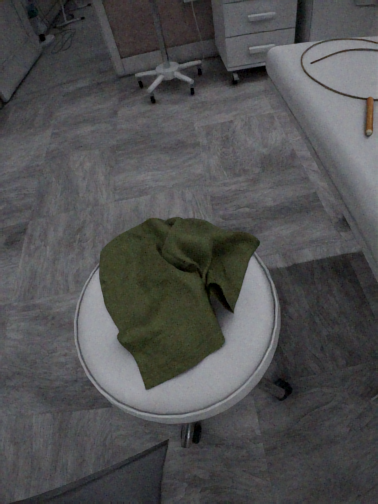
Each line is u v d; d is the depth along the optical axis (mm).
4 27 1913
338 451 685
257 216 1111
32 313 1031
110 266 496
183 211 1179
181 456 735
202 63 1831
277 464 693
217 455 725
